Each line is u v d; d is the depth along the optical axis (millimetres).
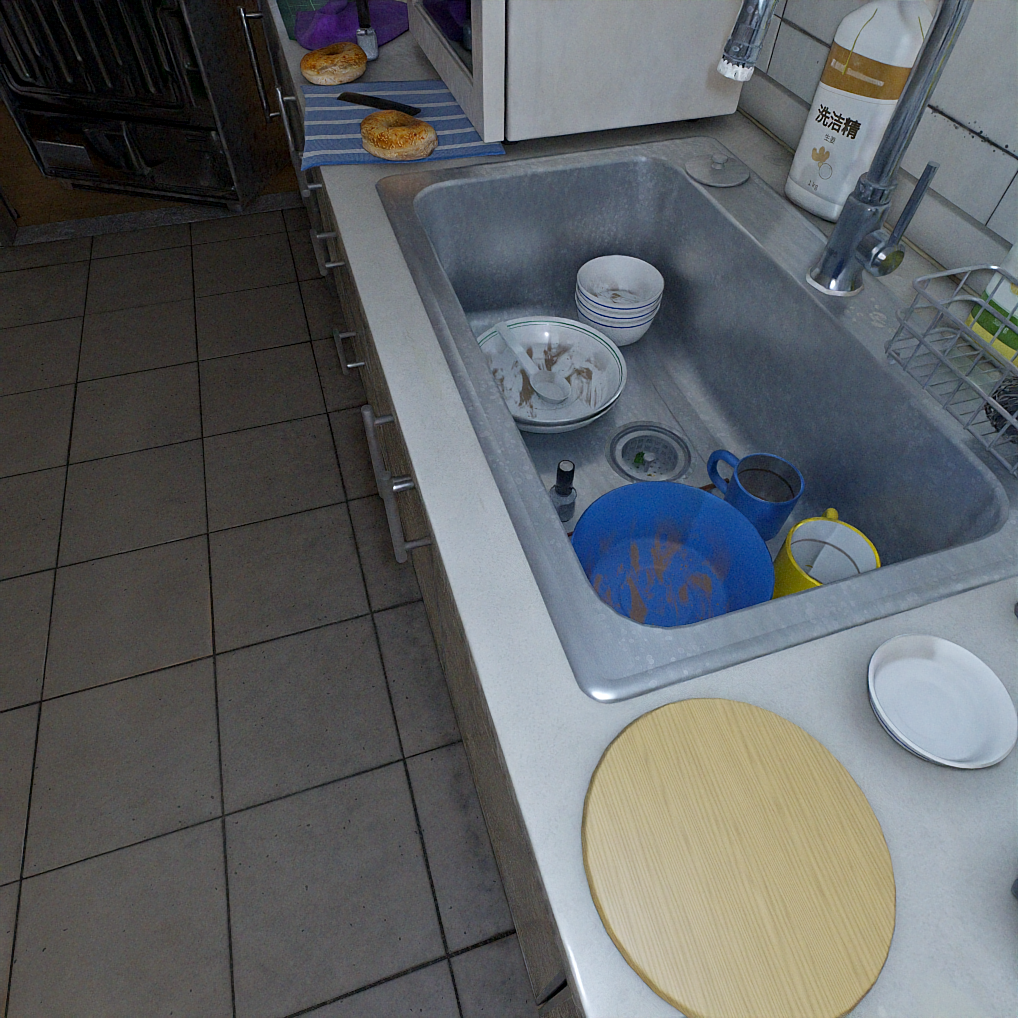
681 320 893
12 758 1151
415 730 1195
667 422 835
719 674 413
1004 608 446
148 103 2063
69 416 1667
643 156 844
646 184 865
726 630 429
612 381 839
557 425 780
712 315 824
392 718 1208
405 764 1159
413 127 802
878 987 316
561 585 448
